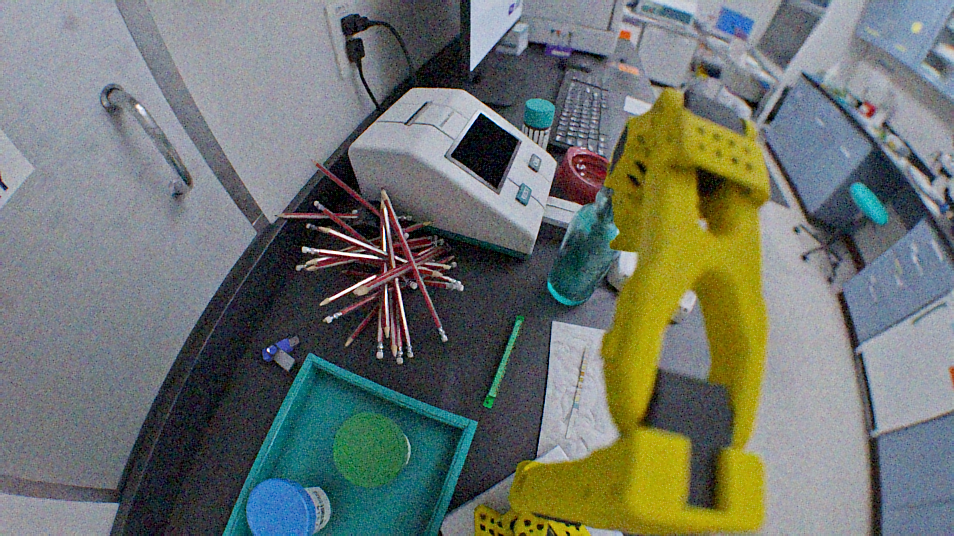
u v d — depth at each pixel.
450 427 0.296
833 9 1.129
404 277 0.343
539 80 0.753
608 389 0.097
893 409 0.679
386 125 0.360
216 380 0.290
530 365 0.336
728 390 0.082
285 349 0.332
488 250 0.427
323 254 0.310
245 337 0.333
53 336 0.111
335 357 0.339
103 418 0.149
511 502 0.149
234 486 0.243
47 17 0.056
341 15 0.354
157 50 0.155
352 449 0.221
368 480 0.207
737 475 0.057
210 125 0.242
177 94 0.191
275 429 0.262
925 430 0.450
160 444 0.208
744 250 0.093
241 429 0.282
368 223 0.372
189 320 0.248
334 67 0.394
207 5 0.180
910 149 0.911
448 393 0.319
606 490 0.069
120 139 0.144
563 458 0.264
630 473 0.062
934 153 0.686
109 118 0.130
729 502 0.053
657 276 0.093
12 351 0.077
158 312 0.210
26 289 0.090
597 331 0.355
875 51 1.063
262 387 0.313
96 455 0.136
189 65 0.193
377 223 0.378
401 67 0.579
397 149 0.326
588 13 0.781
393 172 0.355
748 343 0.082
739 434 0.072
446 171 0.333
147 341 0.200
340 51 0.385
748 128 0.106
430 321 0.367
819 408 0.970
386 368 0.334
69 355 0.123
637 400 0.081
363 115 0.511
